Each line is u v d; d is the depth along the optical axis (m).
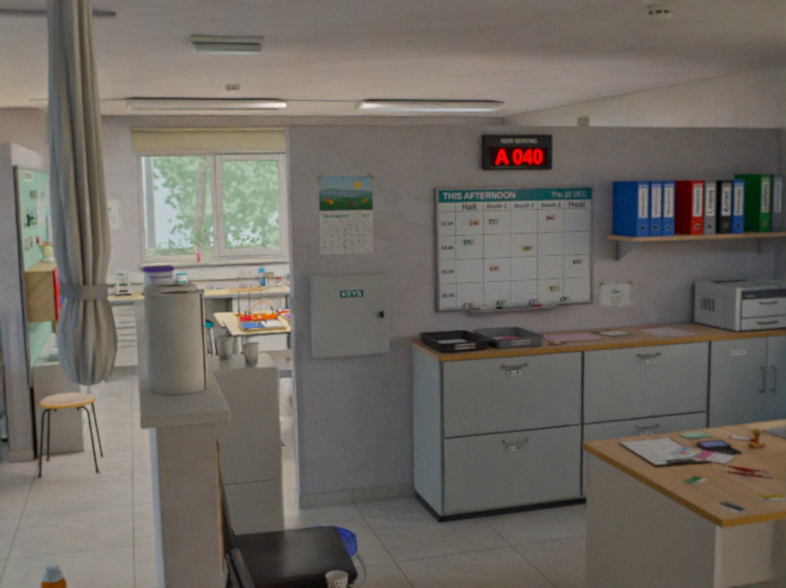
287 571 3.005
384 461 5.082
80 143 1.875
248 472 3.537
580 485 4.911
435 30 4.153
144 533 4.644
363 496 5.059
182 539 1.844
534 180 5.147
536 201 5.150
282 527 3.603
